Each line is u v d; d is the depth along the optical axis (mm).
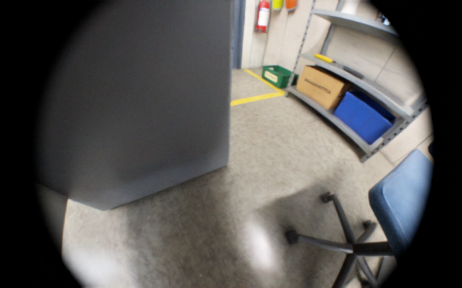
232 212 519
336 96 784
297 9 917
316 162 702
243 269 379
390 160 708
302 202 549
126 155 305
